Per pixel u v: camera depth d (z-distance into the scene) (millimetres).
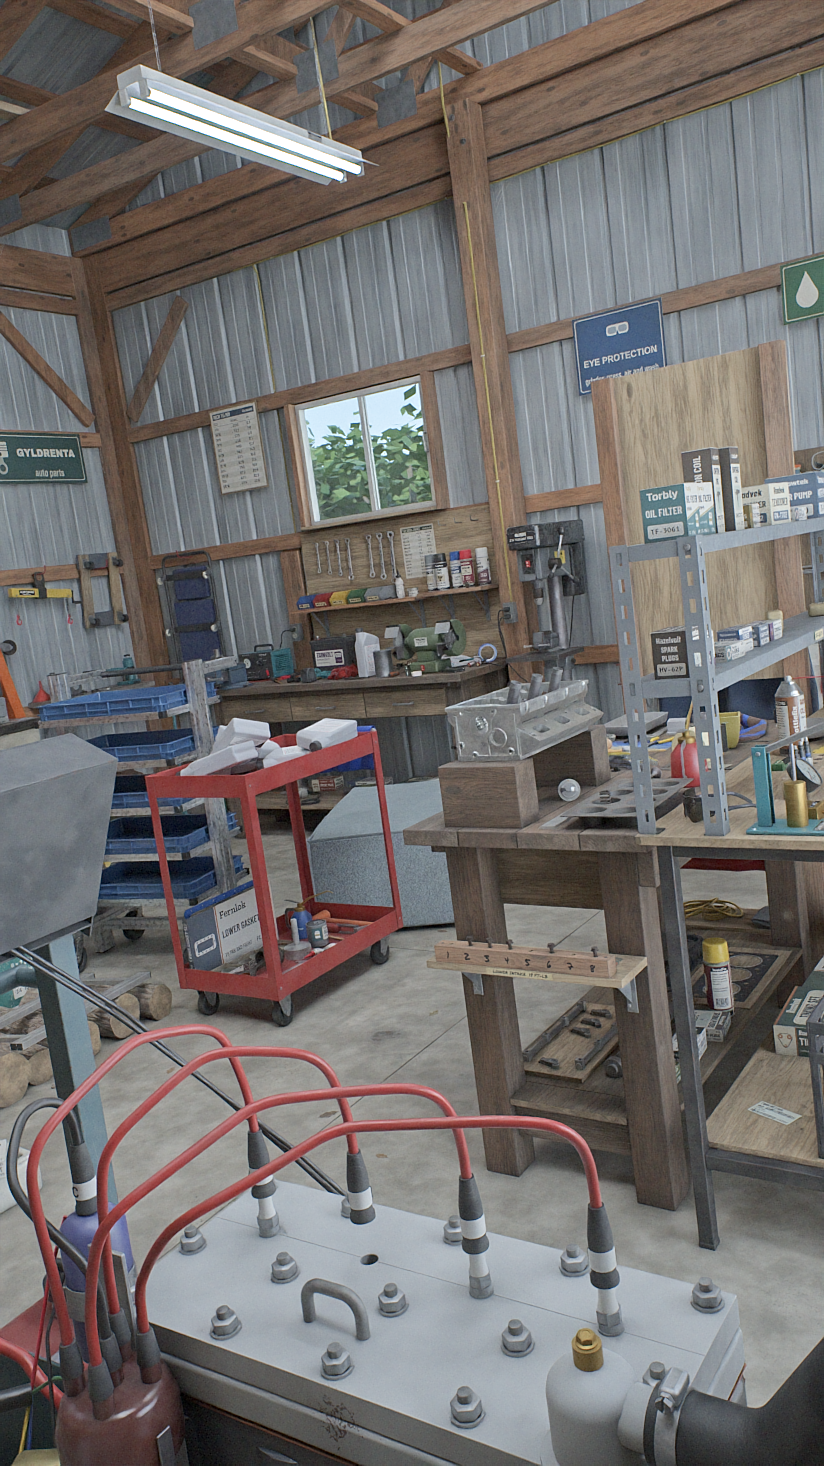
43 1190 2987
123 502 7515
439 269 6021
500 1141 2746
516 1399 762
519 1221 2563
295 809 4545
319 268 6407
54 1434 897
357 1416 788
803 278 5040
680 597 3582
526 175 5665
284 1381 822
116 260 7144
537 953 2433
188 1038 3858
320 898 4671
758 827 2172
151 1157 3079
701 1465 638
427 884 4600
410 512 6228
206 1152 3064
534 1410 751
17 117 5476
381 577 6473
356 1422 789
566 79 5434
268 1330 864
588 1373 683
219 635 7195
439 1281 894
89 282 7300
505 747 2584
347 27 5225
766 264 5149
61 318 7198
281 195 6404
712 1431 641
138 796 4481
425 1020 3739
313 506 6713
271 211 6460
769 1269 2297
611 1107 2602
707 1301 822
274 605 7050
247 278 6684
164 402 7210
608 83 5334
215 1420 871
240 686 6515
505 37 5596
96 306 7308
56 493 7143
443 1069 3365
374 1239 960
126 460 7430
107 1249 865
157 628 7575
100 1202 846
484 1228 864
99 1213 851
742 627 2500
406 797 5071
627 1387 680
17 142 5507
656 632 2203
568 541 5566
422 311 6113
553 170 5588
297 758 3875
